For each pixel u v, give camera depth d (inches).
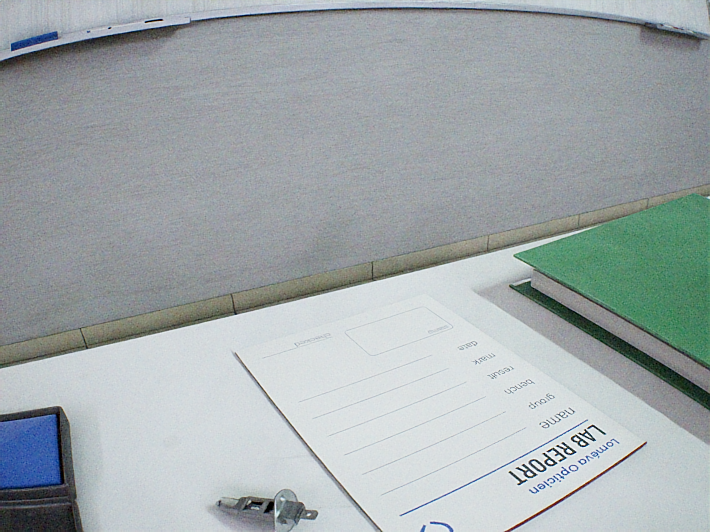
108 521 9.65
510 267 18.98
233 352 15.05
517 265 19.09
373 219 72.90
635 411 12.22
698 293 14.48
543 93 75.09
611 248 17.21
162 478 10.90
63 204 55.35
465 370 13.98
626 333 14.57
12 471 9.93
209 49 54.58
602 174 87.69
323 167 66.56
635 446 11.06
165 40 52.18
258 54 57.02
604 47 75.98
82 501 10.07
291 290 72.19
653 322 13.46
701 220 18.85
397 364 14.31
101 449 11.58
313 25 57.88
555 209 86.40
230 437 12.11
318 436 12.03
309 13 57.01
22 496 9.44
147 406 13.01
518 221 84.05
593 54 75.69
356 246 73.72
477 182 77.29
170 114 56.14
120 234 59.71
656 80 83.95
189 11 51.15
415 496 10.39
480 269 18.91
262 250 68.23
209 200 62.47
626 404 12.48
